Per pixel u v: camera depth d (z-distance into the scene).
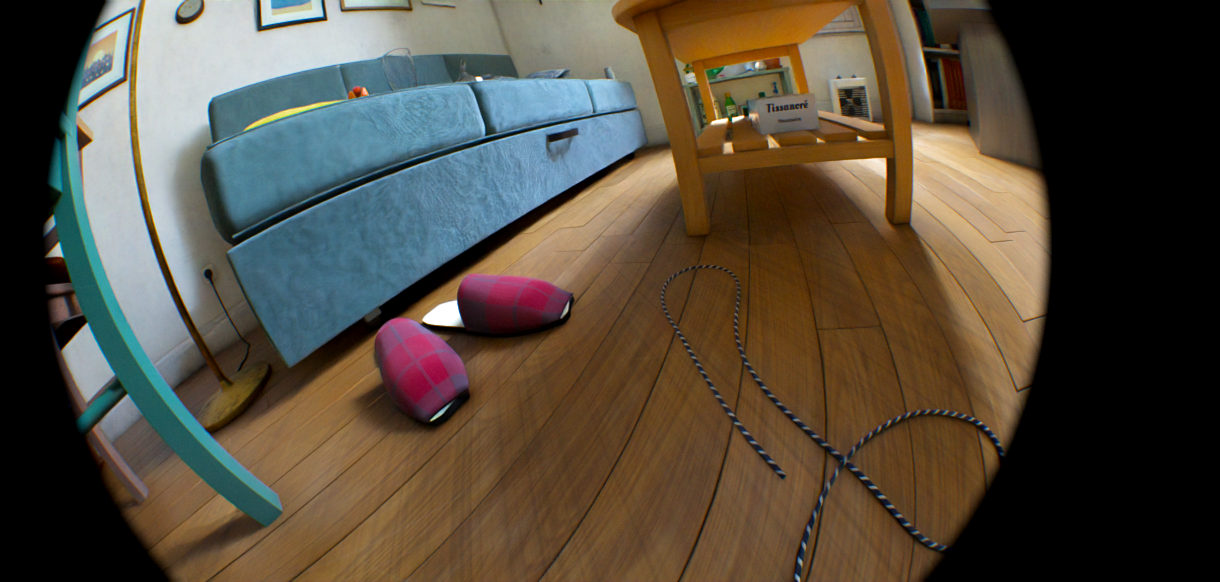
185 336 0.582
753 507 0.110
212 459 0.111
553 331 0.373
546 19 1.886
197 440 0.105
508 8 1.981
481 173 0.703
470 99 0.671
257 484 0.149
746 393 0.193
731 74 1.436
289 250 0.369
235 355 0.630
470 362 0.359
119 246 0.324
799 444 0.131
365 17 1.229
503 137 0.803
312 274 0.399
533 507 0.165
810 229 0.364
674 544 0.111
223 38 0.618
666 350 0.277
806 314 0.233
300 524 0.141
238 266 0.298
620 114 1.397
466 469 0.208
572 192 1.193
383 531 0.150
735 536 0.099
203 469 0.097
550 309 0.384
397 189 0.533
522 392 0.286
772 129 0.407
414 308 0.580
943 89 0.464
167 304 0.527
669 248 0.481
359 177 0.476
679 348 0.273
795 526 0.083
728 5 0.297
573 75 2.007
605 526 0.138
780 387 0.181
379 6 1.269
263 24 0.766
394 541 0.141
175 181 0.566
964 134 0.341
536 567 0.119
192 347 0.595
